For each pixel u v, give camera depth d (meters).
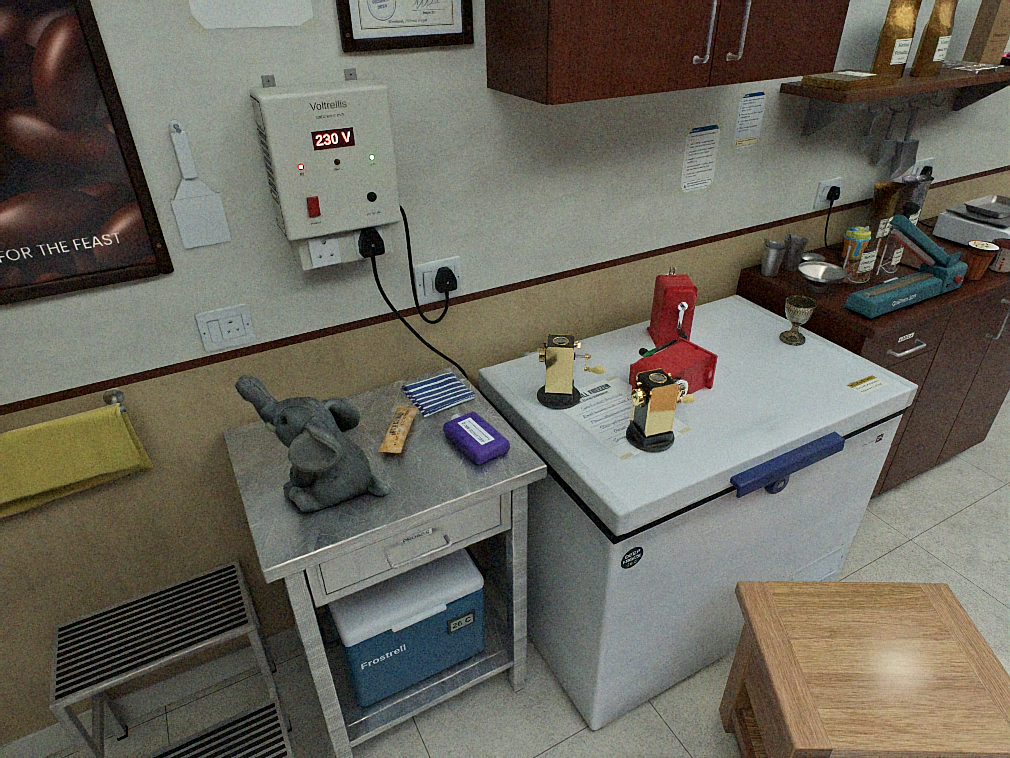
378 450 1.414
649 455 1.432
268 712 1.580
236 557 1.719
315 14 1.214
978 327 2.129
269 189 1.322
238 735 1.531
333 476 1.249
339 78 1.286
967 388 2.325
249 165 1.283
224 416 1.511
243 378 1.202
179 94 1.171
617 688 1.659
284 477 1.370
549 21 1.173
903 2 1.786
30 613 1.512
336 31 1.245
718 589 1.666
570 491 1.442
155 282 1.302
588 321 1.928
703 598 1.648
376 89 1.225
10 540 1.408
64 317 1.253
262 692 1.865
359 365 1.621
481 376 1.731
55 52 1.055
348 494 1.275
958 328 2.062
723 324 1.945
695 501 1.391
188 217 1.267
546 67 1.216
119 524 1.513
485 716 1.797
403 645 1.600
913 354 1.998
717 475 1.386
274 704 1.594
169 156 1.210
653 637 1.617
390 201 1.343
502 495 1.415
